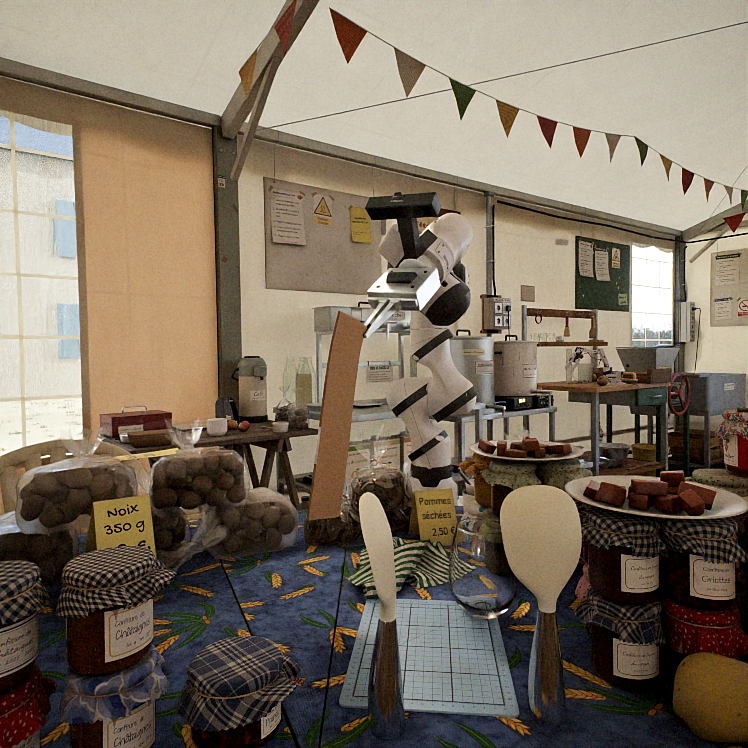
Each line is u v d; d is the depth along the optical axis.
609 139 3.479
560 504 0.553
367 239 3.478
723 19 2.954
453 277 1.109
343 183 3.397
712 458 5.008
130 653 0.473
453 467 3.230
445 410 1.562
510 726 0.533
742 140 4.252
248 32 2.449
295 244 3.182
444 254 0.984
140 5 2.224
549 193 4.461
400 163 3.584
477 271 4.123
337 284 3.357
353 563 0.936
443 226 1.029
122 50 2.408
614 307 5.197
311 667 0.633
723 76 3.418
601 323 5.115
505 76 3.015
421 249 0.970
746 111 3.866
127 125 2.661
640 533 0.574
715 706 0.496
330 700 0.574
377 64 2.761
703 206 5.384
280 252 3.126
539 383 4.285
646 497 0.611
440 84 2.978
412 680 0.602
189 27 2.363
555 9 2.651
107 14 2.233
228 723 0.481
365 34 2.363
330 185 3.341
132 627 0.474
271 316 3.125
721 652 0.549
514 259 4.368
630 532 0.575
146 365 2.729
